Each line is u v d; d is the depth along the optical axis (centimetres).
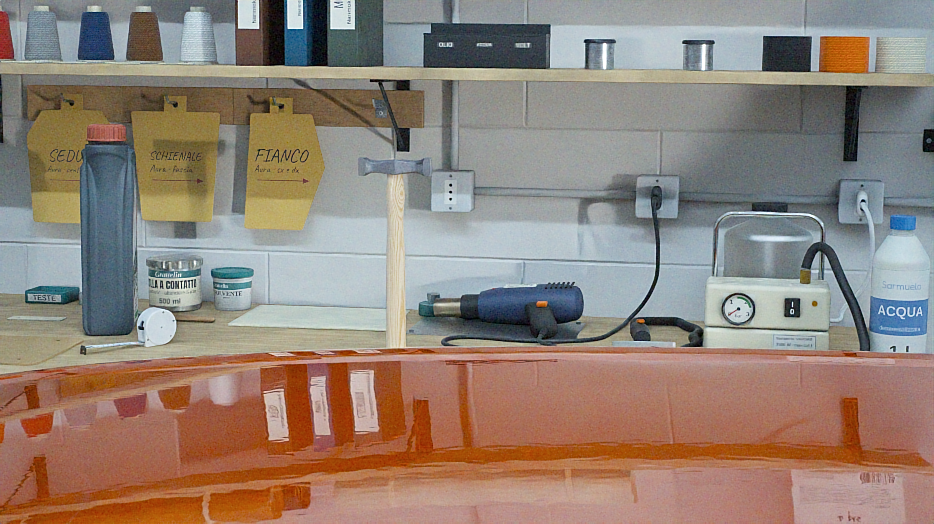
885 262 241.3
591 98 291.2
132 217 270.3
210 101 302.5
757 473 26.1
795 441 28.9
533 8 290.9
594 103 291.3
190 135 302.5
